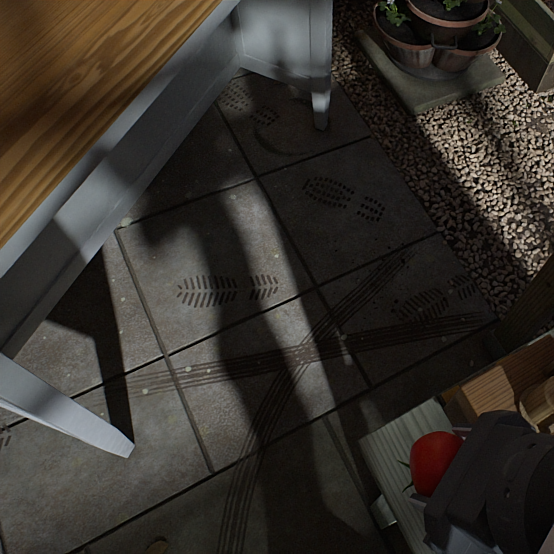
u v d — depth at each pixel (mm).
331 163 1935
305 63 1748
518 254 1854
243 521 1358
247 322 1608
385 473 752
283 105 2034
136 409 1450
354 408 1531
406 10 1989
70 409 1031
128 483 1363
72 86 823
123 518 1325
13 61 830
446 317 1703
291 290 1678
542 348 741
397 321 1676
